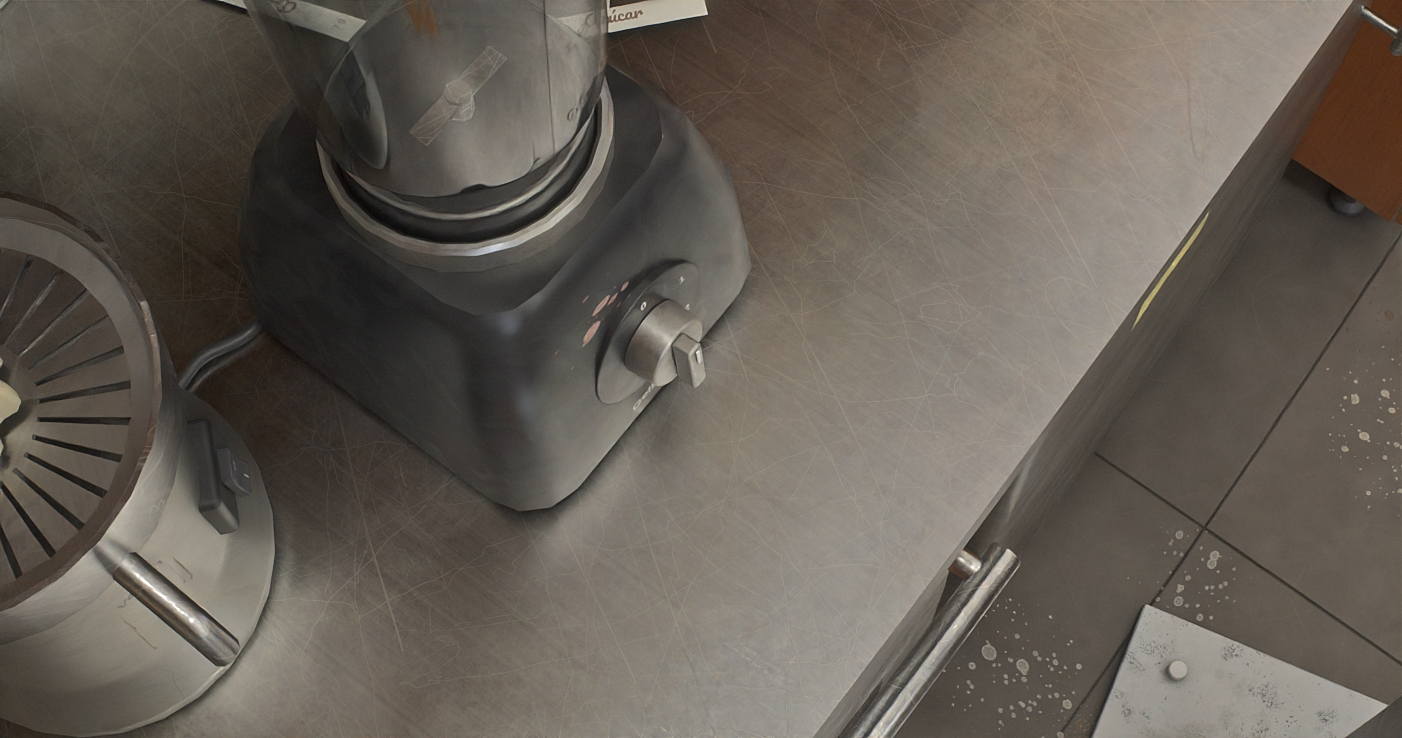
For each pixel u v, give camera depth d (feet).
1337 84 6.041
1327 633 6.167
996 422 3.287
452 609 3.170
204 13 3.587
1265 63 3.545
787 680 3.127
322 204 2.858
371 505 3.235
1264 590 6.222
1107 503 6.332
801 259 3.398
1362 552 6.265
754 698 3.116
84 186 3.455
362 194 2.772
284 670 3.131
